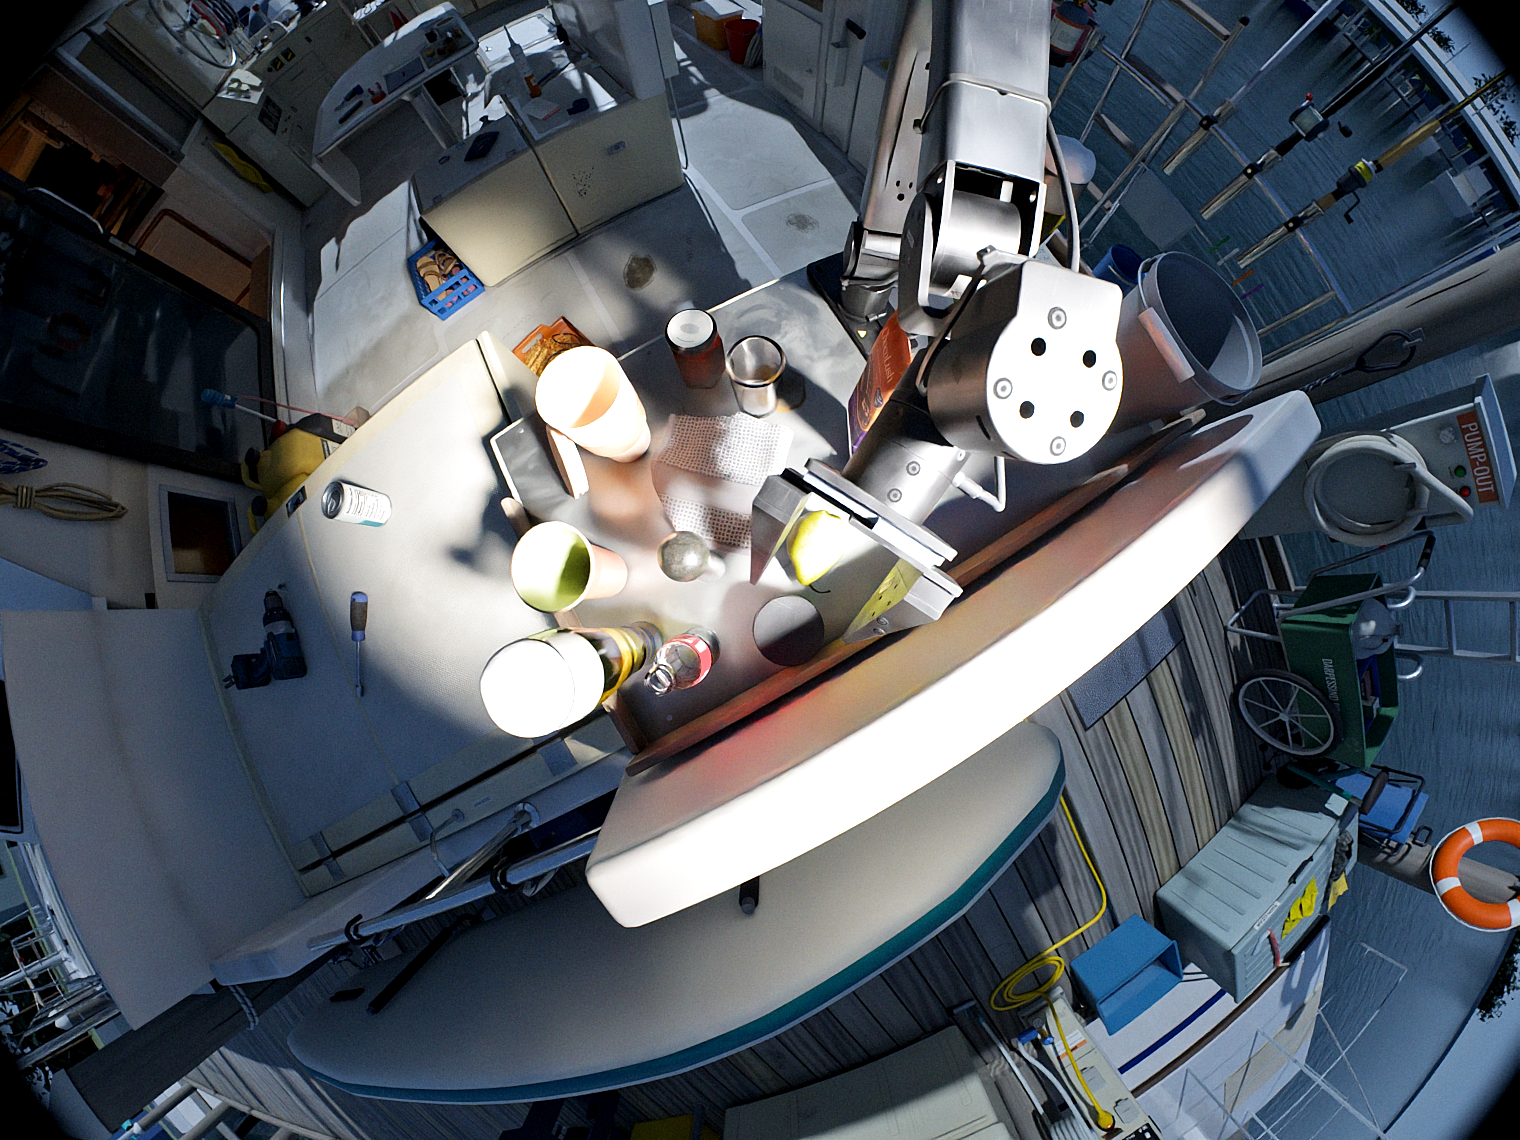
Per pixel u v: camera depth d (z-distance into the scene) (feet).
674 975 1.942
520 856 4.543
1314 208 1.236
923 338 1.538
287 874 1.974
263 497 2.705
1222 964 2.739
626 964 2.182
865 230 1.033
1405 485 1.690
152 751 1.361
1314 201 1.206
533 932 3.024
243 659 1.871
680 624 1.475
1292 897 2.518
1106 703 4.214
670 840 0.805
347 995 2.474
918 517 0.699
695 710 1.458
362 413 4.163
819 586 1.483
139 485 1.758
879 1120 2.965
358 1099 3.642
